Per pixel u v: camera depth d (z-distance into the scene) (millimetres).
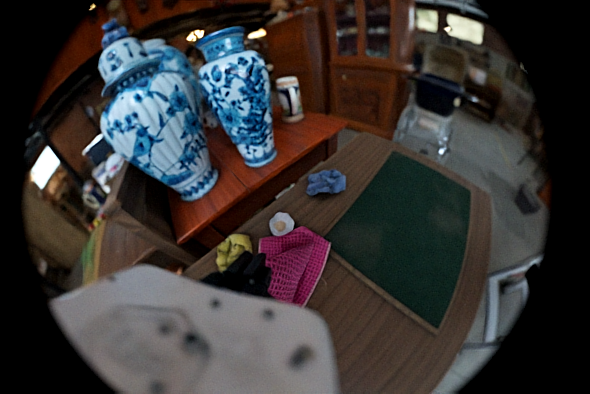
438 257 197
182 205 412
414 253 220
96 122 1971
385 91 1280
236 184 428
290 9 1573
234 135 367
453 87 722
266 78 298
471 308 110
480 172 1009
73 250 1036
